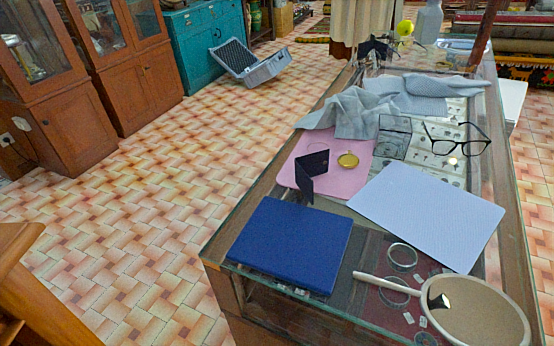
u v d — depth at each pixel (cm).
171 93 293.2
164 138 257.7
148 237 172.8
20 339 29.6
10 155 220.2
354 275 49.5
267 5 428.6
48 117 194.3
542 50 263.9
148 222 182.0
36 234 26.4
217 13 323.9
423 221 57.7
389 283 47.8
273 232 57.6
